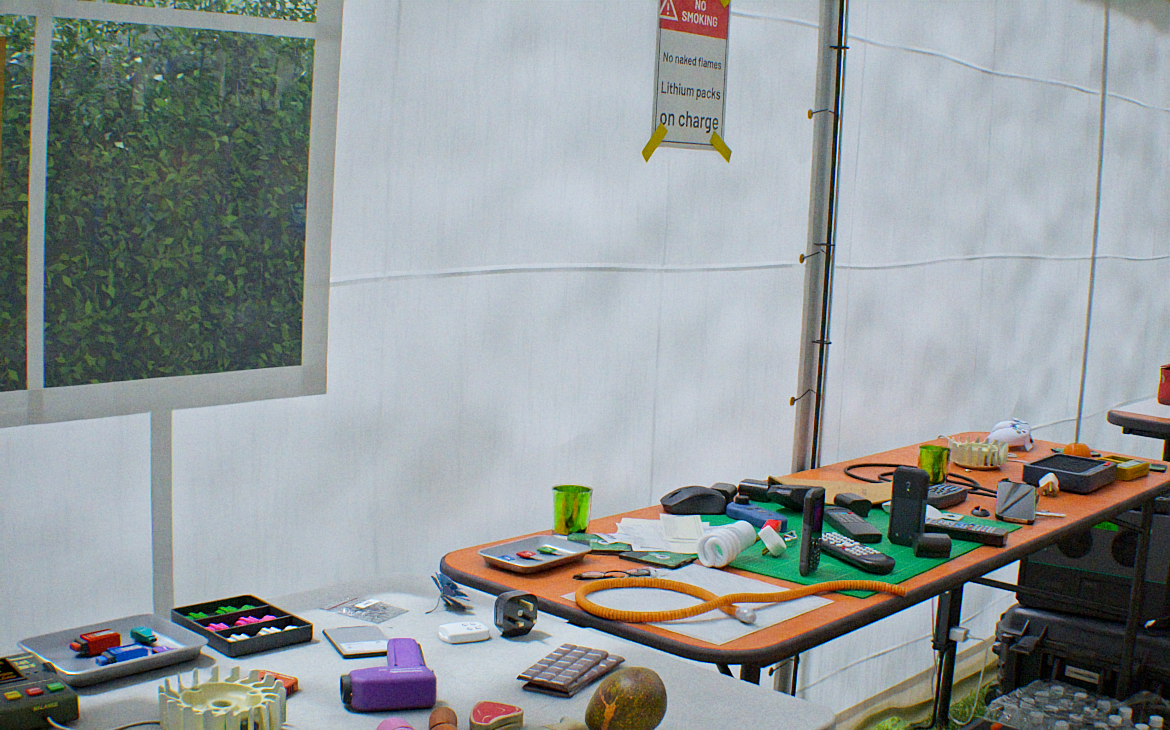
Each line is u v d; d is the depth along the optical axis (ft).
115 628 5.508
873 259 10.107
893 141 10.111
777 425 9.452
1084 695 10.279
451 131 6.984
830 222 9.430
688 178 8.416
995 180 11.453
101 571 5.800
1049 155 12.202
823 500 7.072
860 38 9.634
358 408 6.778
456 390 7.244
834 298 9.780
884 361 10.395
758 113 8.856
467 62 7.002
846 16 9.284
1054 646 11.049
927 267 10.720
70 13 5.353
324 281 6.515
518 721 4.919
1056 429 13.037
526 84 7.331
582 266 7.834
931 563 7.323
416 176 6.858
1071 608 11.154
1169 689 10.458
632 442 8.334
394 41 6.647
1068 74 12.358
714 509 8.188
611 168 7.910
